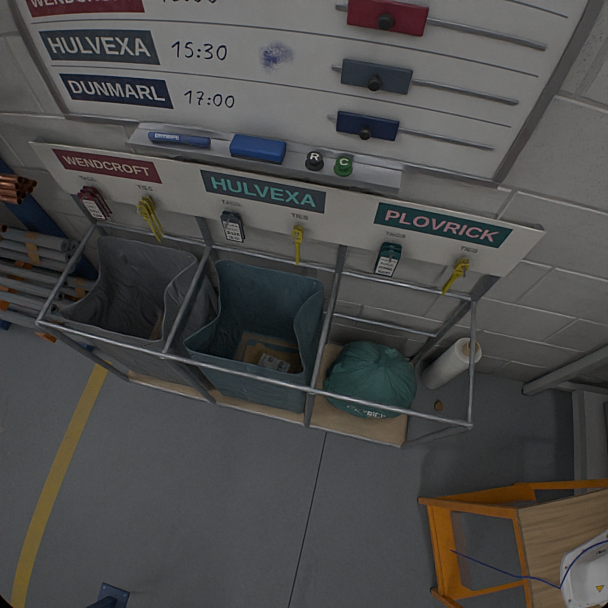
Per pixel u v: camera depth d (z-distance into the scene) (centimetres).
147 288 153.0
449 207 83.7
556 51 47.9
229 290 136.0
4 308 117.1
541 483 127.8
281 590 129.9
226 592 128.9
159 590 128.0
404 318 138.6
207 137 76.1
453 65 54.4
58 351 171.3
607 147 60.0
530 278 99.5
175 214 111.4
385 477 149.9
